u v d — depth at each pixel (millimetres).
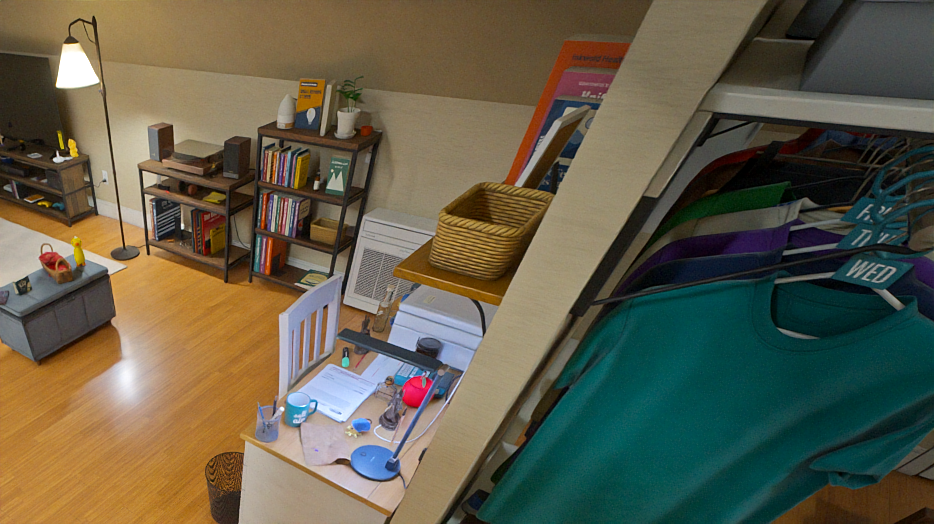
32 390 3128
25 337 3097
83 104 4323
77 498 2511
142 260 4276
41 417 2948
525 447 1128
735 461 888
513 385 905
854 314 707
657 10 551
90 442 2782
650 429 942
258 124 3409
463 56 2342
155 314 3668
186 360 3261
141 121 4030
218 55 3184
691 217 1052
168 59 3488
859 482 803
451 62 2408
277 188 3278
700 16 535
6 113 4708
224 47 3077
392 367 1858
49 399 3059
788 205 871
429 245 1060
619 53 1010
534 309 808
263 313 3602
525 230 865
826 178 961
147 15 3107
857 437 770
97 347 3415
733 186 1045
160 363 3253
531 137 1176
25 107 4488
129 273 4127
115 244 4522
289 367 1989
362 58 2646
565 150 1075
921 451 2279
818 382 750
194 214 3782
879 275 627
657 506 1015
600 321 901
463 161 2770
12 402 3057
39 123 4493
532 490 1182
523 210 1002
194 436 2772
